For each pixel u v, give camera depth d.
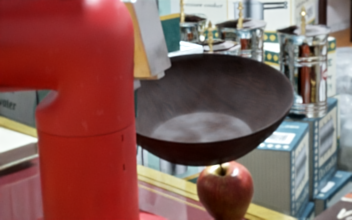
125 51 0.721
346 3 4.819
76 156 0.726
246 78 0.951
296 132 1.985
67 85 0.714
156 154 0.852
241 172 0.965
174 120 0.946
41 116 0.734
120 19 0.719
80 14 0.704
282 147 1.895
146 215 0.818
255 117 0.928
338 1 4.770
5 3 0.704
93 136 0.722
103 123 0.722
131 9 0.831
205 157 0.833
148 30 0.845
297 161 1.943
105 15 0.711
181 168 1.731
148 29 0.845
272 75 0.929
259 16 2.401
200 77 0.966
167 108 0.952
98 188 0.734
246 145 0.833
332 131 2.204
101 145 0.726
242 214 0.974
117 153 0.736
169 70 0.963
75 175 0.730
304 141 2.002
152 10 0.849
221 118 0.944
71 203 0.738
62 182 0.736
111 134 0.728
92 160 0.727
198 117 0.949
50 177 0.742
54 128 0.725
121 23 0.718
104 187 0.736
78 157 0.726
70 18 0.702
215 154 0.829
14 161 1.182
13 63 0.700
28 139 1.202
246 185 0.961
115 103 0.723
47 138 0.733
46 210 0.758
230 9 2.427
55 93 0.749
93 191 0.734
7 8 0.701
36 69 0.705
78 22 0.702
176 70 0.965
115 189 0.741
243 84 0.952
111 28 0.711
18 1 0.706
